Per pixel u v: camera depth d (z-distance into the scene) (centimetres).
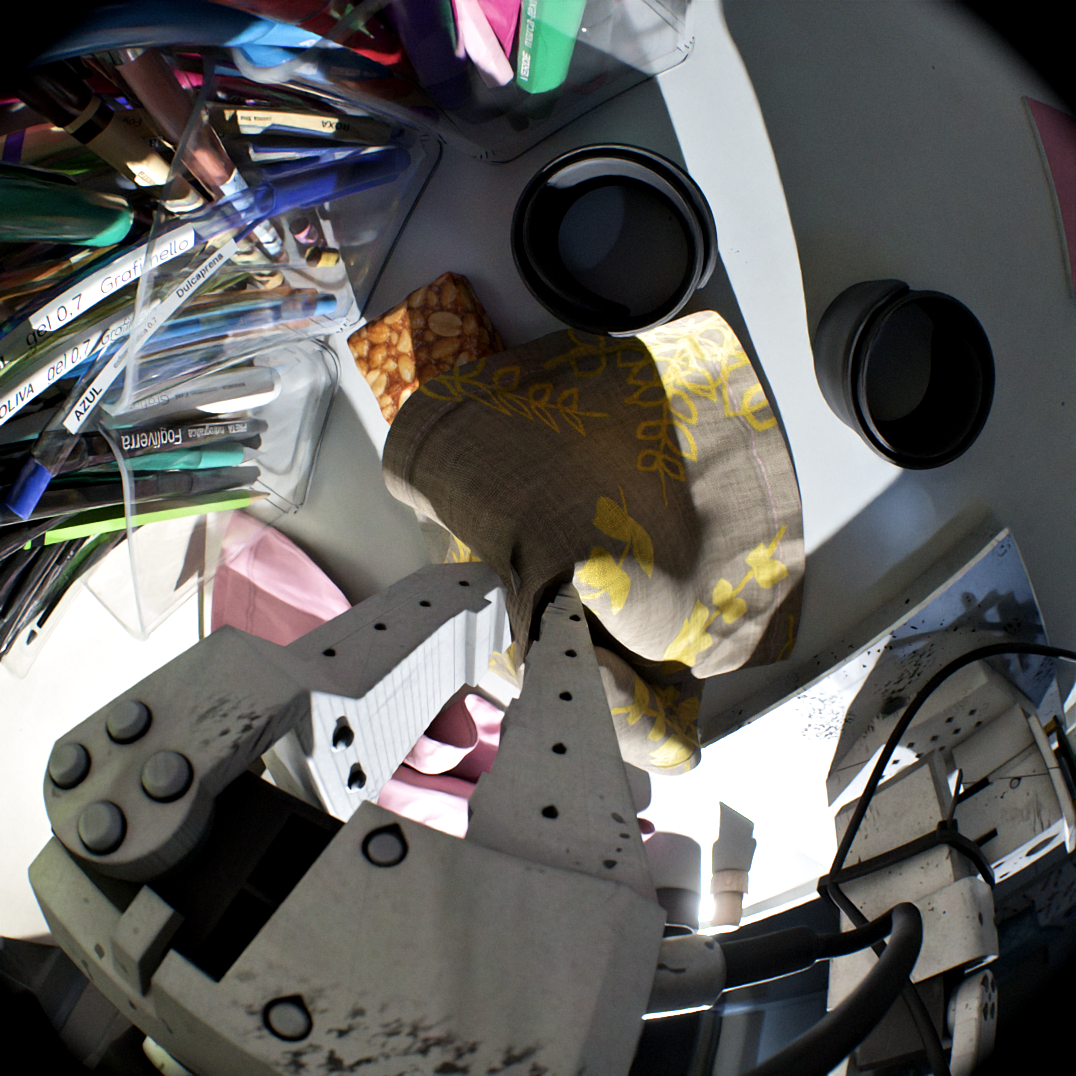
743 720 17.4
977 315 9.4
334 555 20.7
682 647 15.2
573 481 10.8
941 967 5.7
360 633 7.4
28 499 5.5
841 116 8.0
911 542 13.5
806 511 14.3
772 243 10.8
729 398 13.2
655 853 26.3
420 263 13.7
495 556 9.3
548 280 10.4
